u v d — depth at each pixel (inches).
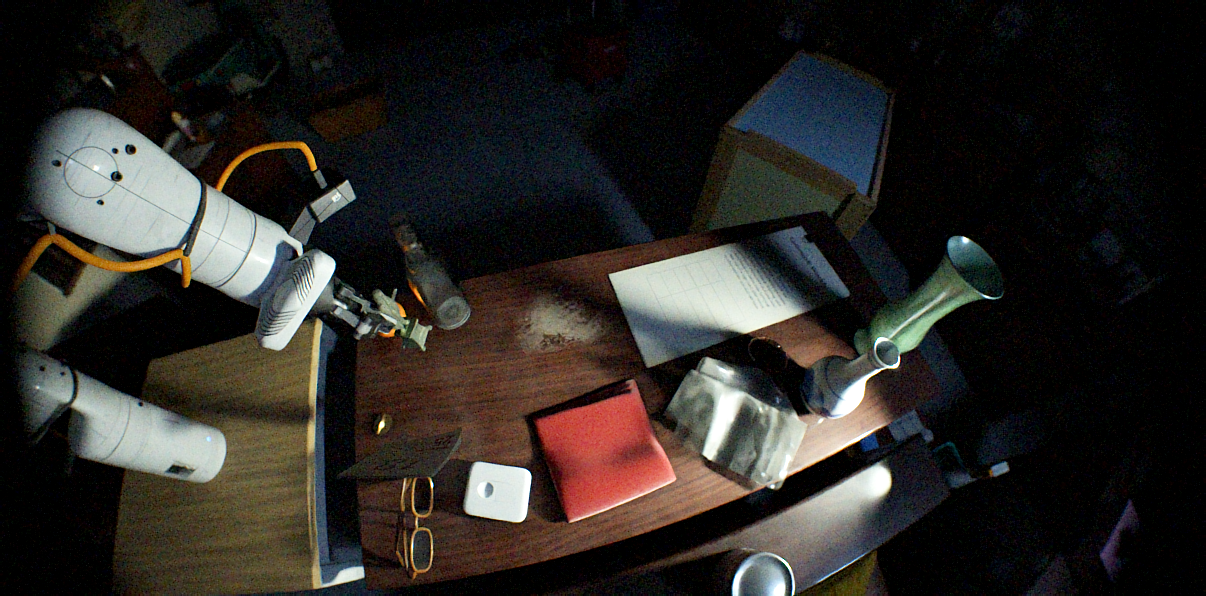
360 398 19.00
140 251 5.86
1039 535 17.25
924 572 22.70
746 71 110.68
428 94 95.20
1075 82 32.54
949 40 53.48
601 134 84.72
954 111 47.06
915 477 17.94
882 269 66.42
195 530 13.65
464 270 62.15
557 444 18.20
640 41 119.02
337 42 111.34
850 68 54.91
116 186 4.74
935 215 56.42
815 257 25.89
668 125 88.27
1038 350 40.15
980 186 46.47
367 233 66.14
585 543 15.84
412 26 118.36
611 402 19.53
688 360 21.27
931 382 20.58
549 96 94.16
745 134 39.45
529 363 20.81
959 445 46.79
